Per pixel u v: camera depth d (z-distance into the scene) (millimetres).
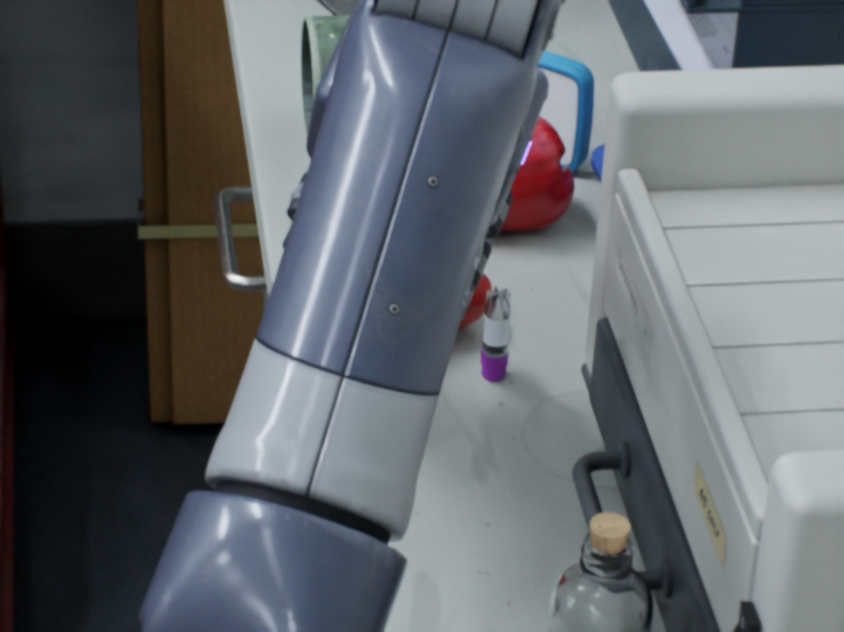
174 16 2159
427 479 1073
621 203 1033
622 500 1036
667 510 959
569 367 1150
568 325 1181
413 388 802
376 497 788
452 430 1104
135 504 2229
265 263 1243
